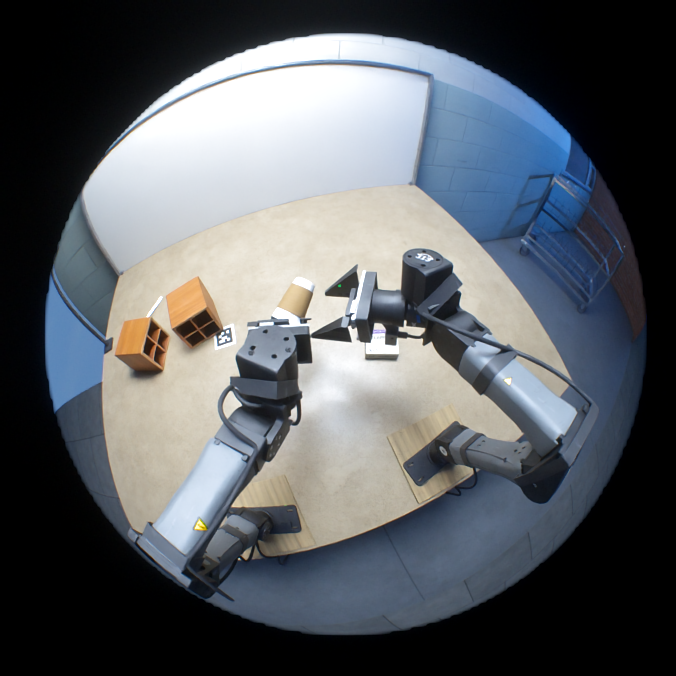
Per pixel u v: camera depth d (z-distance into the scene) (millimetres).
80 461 872
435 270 300
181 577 77
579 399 1284
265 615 542
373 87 632
